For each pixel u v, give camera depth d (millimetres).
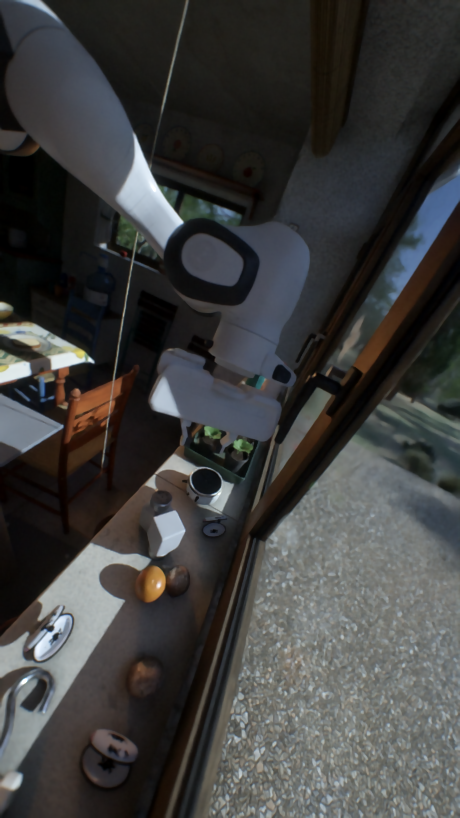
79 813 192
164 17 913
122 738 231
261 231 264
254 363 300
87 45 1235
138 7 902
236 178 1660
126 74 1398
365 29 559
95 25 1062
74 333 1713
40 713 230
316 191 1039
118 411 1159
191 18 878
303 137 1384
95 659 293
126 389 1057
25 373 1002
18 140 300
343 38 498
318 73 585
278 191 1655
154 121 1696
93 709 255
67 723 238
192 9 831
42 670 260
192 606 389
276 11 740
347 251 1094
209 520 499
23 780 196
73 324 2179
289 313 298
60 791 199
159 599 380
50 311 2206
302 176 1032
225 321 304
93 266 2336
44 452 1025
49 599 325
